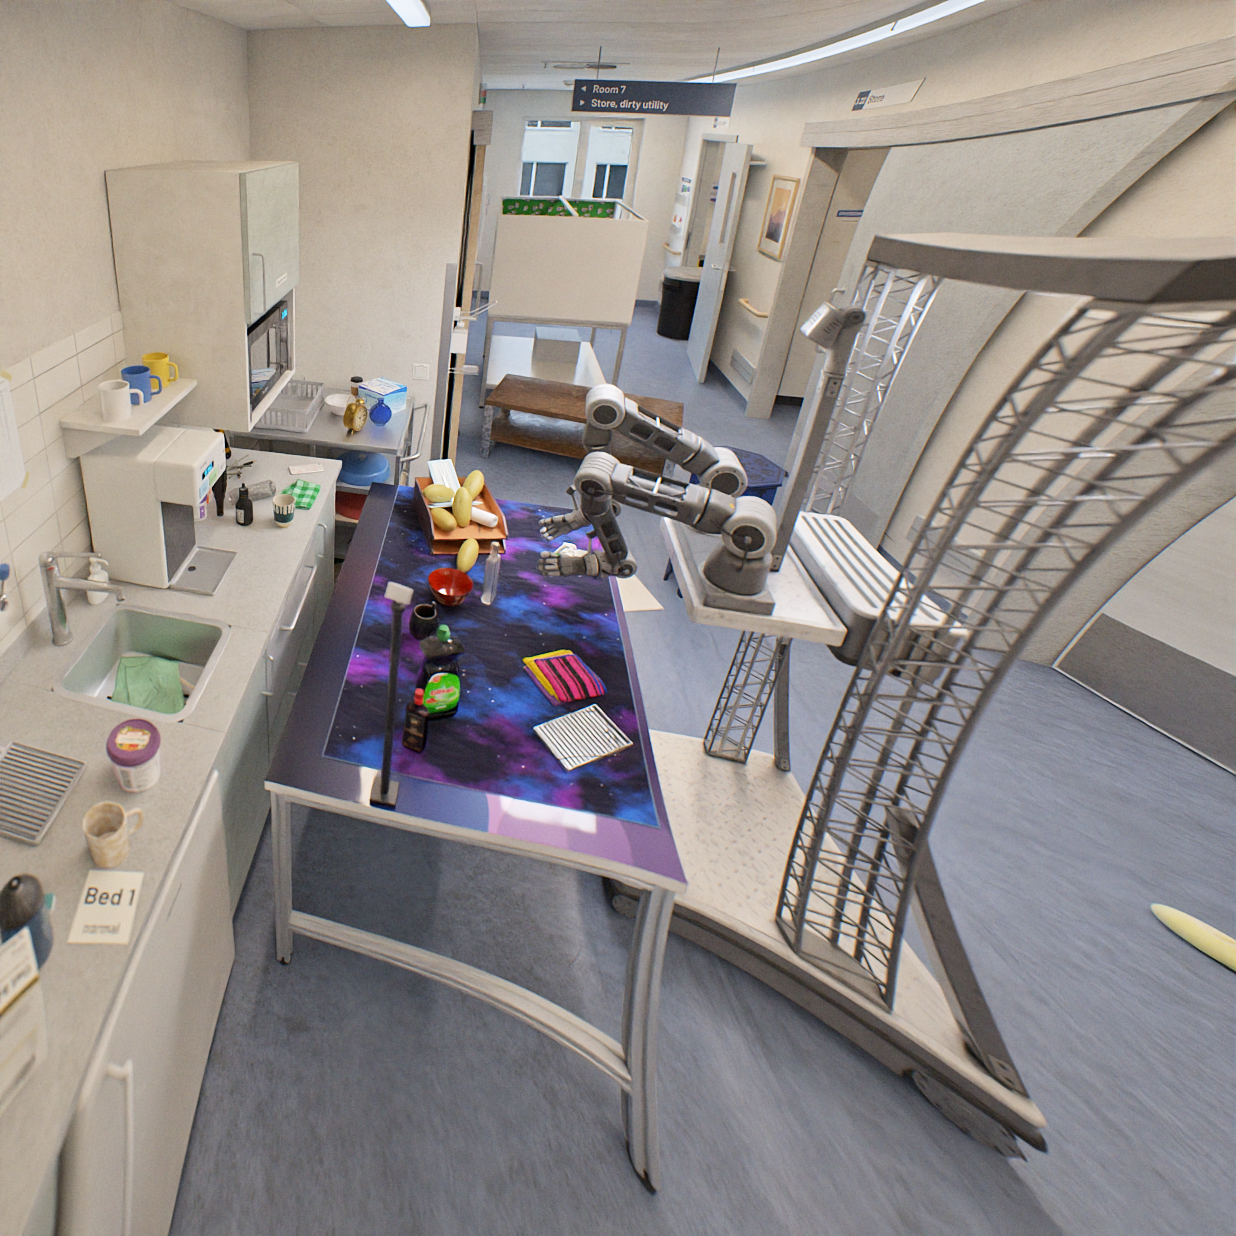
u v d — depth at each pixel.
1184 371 2.591
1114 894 2.267
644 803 1.417
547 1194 1.570
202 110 2.549
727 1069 1.737
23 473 1.688
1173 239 1.231
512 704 1.692
